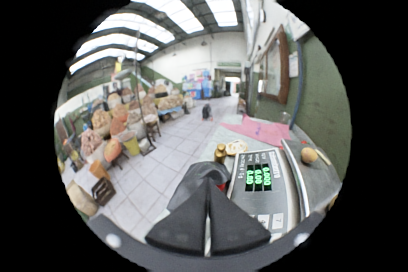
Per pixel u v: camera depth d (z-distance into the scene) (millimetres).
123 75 1147
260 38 831
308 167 70
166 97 3054
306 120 272
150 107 2131
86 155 494
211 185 92
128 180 866
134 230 287
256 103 2672
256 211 80
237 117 624
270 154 170
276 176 114
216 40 4684
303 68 194
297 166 84
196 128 2334
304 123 293
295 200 53
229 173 220
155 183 929
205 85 6098
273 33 329
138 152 1411
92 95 1586
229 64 5580
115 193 593
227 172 223
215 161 254
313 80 144
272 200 81
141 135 1844
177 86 8558
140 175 997
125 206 509
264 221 56
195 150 1559
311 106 215
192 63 6662
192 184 150
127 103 2129
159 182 953
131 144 1241
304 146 120
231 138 378
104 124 1103
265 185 113
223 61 5630
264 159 168
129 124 1552
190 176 167
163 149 1572
